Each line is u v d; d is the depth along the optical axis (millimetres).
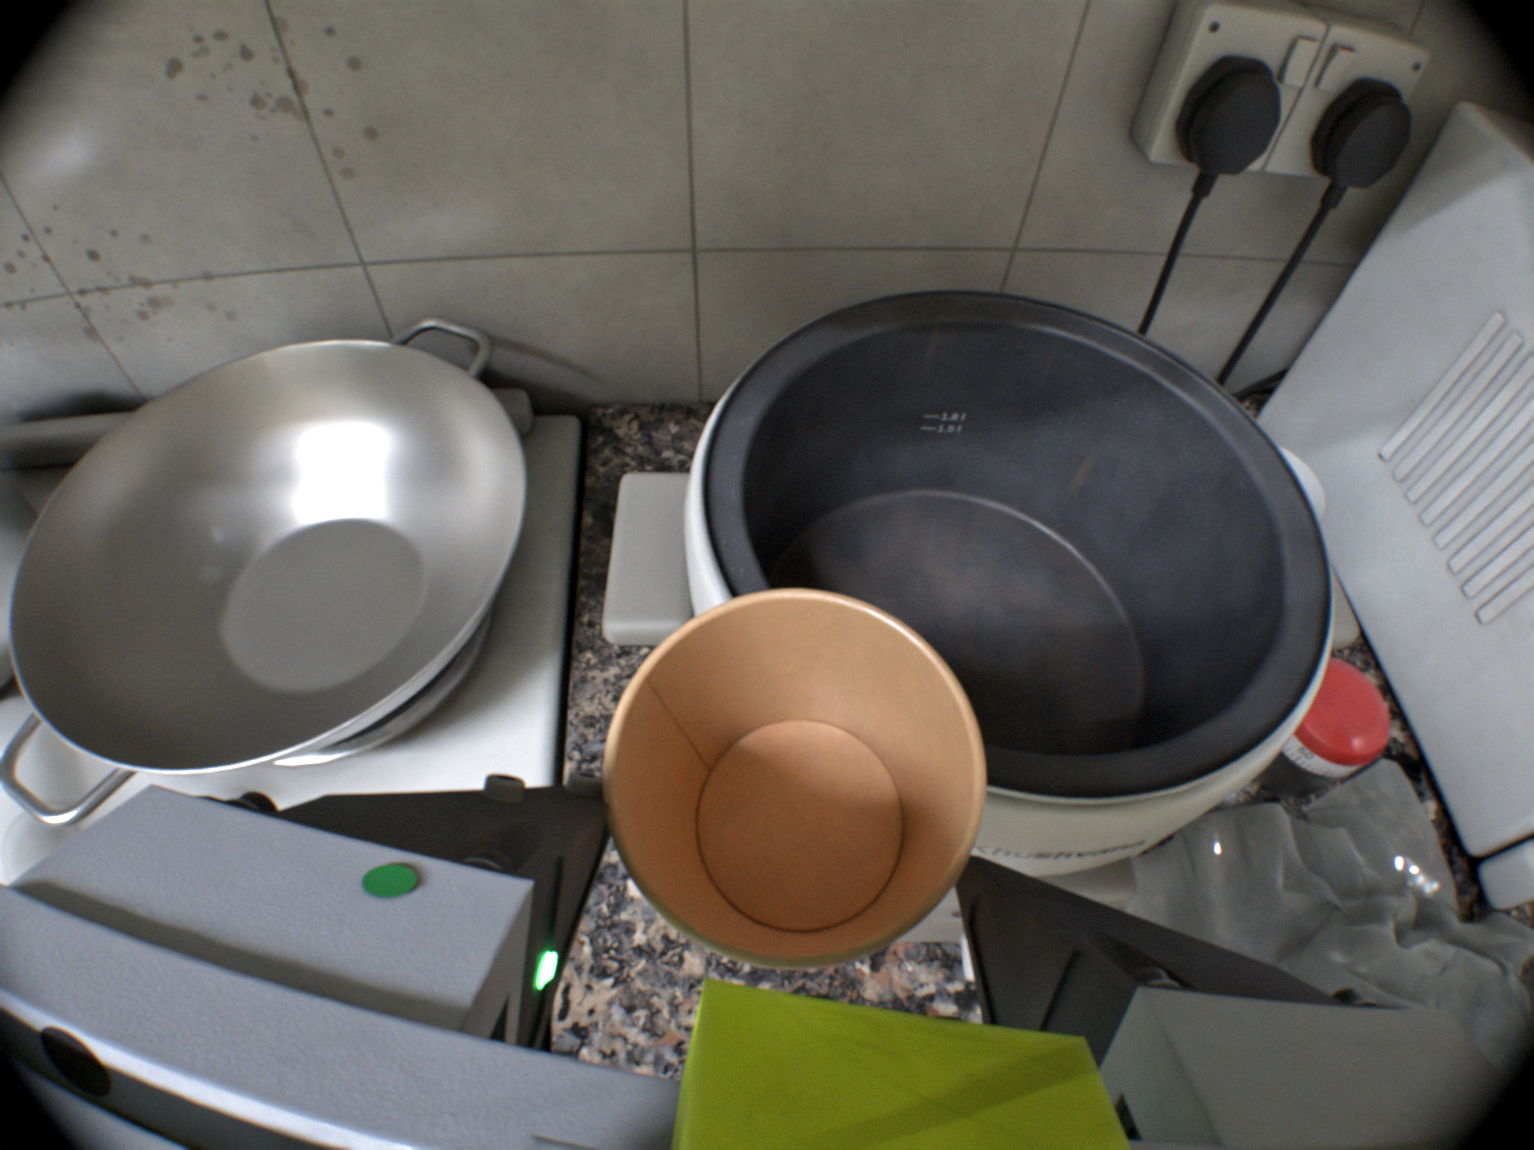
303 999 54
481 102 381
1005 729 367
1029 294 510
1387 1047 71
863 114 404
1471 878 381
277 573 447
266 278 449
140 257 424
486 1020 65
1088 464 396
